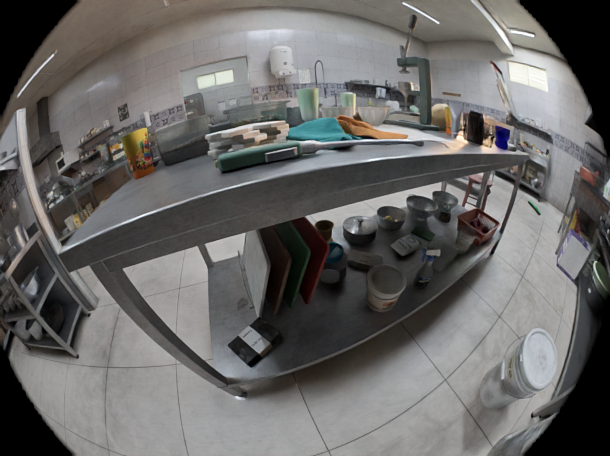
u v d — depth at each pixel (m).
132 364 0.712
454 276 0.823
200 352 0.854
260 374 0.588
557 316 0.406
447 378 0.571
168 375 0.710
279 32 2.385
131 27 1.087
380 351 0.796
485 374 0.488
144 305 0.305
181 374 0.729
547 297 0.580
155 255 0.247
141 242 0.202
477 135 0.418
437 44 2.741
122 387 0.562
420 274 0.780
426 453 0.298
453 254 0.953
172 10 1.239
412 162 0.285
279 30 2.359
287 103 3.212
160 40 1.716
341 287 0.902
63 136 1.590
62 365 0.445
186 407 0.578
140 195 0.264
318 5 2.061
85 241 0.163
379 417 0.523
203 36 2.009
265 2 1.830
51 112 1.096
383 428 0.474
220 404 0.621
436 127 0.660
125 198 0.275
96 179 1.982
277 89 3.016
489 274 0.991
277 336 0.691
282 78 2.927
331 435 0.493
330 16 2.356
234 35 2.192
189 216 0.212
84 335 0.769
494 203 1.803
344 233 1.195
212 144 0.357
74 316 0.748
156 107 2.406
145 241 0.203
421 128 0.645
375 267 0.791
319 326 0.745
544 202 1.689
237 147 0.329
